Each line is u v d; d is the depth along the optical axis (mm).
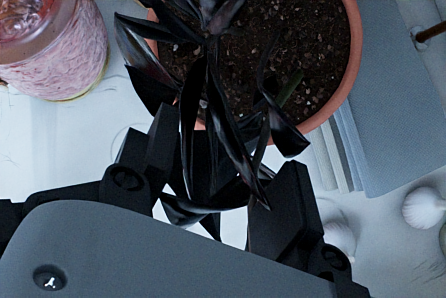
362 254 557
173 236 90
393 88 454
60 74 387
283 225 151
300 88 309
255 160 226
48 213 82
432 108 454
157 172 127
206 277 85
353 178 485
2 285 68
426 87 454
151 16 295
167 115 151
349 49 296
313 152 551
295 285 94
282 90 281
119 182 119
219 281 86
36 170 515
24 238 76
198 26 298
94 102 523
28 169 514
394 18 455
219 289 84
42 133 516
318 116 312
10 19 288
